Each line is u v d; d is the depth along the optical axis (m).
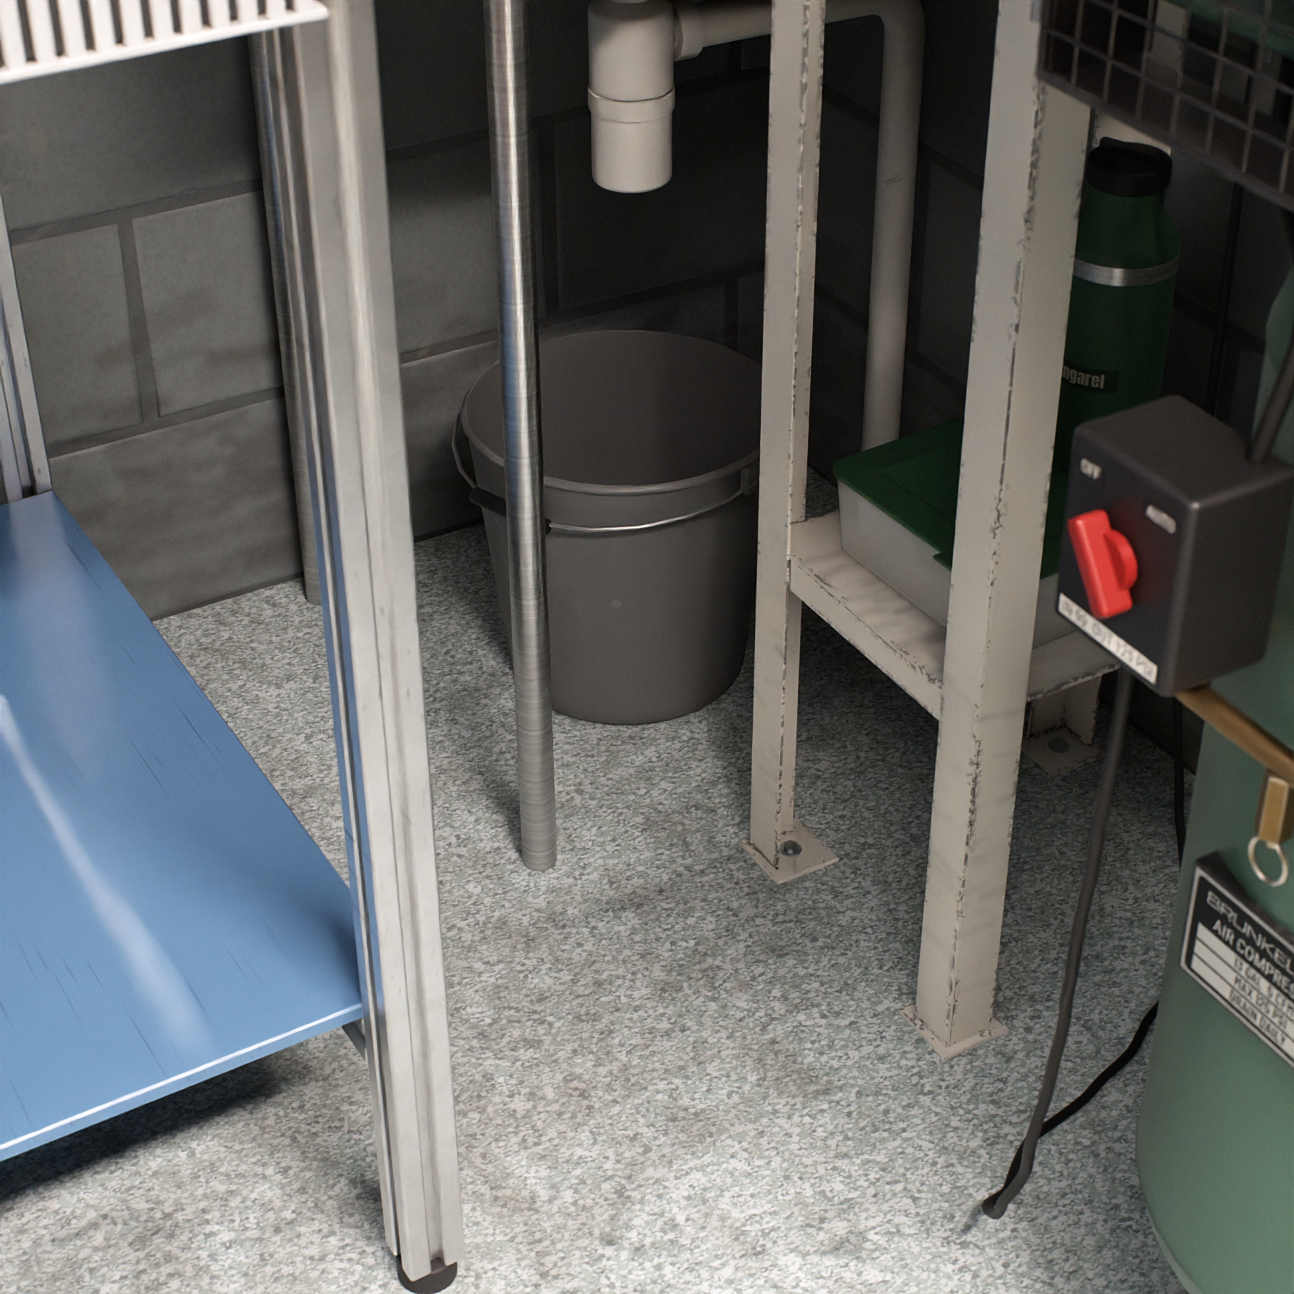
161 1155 1.623
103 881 1.506
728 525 1.919
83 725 1.644
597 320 2.247
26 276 1.927
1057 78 1.034
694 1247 1.553
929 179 2.051
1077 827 1.909
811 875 1.862
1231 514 0.969
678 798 1.943
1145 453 0.989
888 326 2.063
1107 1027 1.719
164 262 1.985
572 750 1.998
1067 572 1.045
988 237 1.361
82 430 2.025
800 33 1.474
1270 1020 1.125
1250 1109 1.168
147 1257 1.549
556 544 1.906
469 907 1.833
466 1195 1.591
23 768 1.604
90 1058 1.376
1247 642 1.019
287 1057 1.700
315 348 1.131
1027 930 1.807
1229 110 1.014
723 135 2.212
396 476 1.180
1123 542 0.997
